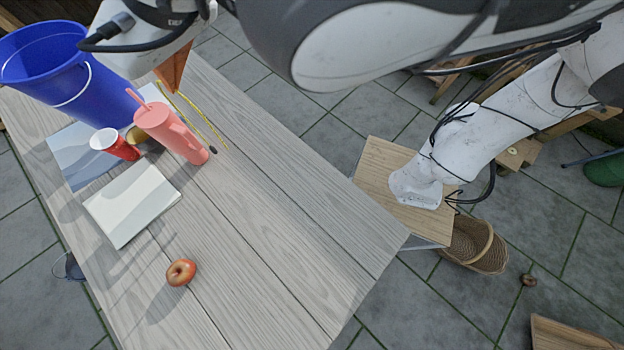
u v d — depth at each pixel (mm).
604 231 1349
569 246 1312
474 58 1761
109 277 550
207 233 597
